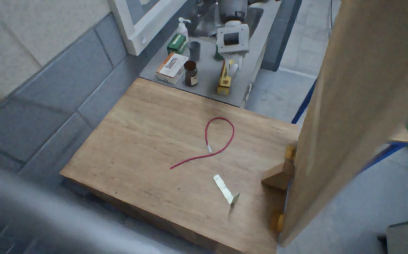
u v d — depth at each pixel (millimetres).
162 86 1138
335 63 391
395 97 142
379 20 198
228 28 767
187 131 984
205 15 1533
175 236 1538
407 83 132
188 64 1053
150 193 824
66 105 805
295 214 489
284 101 2270
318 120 449
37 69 666
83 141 945
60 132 817
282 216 785
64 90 778
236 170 883
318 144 384
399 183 1791
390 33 165
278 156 922
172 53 1204
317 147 388
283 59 2651
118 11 860
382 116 157
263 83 2413
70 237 107
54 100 752
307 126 656
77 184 992
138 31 999
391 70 149
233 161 905
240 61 785
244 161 906
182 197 817
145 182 847
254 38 1392
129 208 1025
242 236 747
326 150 305
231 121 1020
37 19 622
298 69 2554
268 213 791
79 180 846
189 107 1062
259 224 770
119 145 937
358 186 1770
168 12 1177
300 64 2605
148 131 980
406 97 139
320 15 3238
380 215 1646
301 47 2792
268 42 2263
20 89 640
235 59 1272
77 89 830
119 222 119
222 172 877
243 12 748
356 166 217
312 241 1538
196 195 823
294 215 503
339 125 262
